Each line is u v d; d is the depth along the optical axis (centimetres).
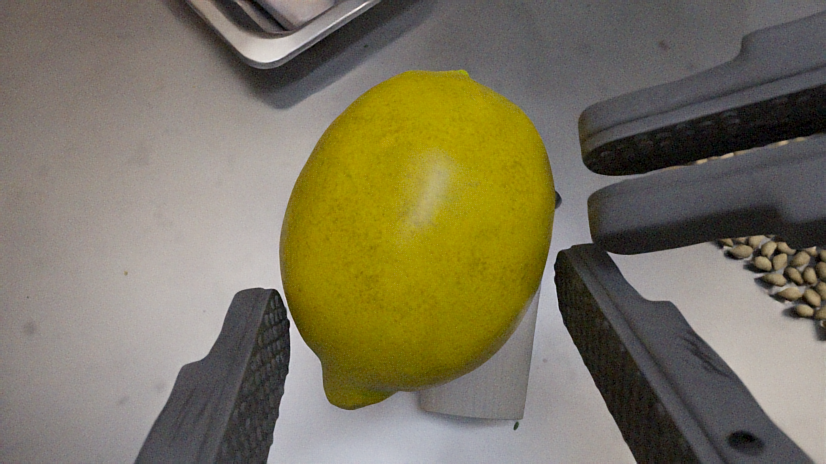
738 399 9.4
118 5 45.0
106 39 43.7
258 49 39.3
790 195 10.1
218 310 36.3
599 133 12.6
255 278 37.2
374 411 34.5
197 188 39.4
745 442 8.4
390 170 13.1
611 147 12.7
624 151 12.9
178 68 43.0
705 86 11.4
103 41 43.6
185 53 43.6
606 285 13.0
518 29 46.1
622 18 47.0
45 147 40.0
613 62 45.3
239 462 10.9
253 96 42.4
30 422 33.3
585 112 13.0
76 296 36.2
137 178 39.5
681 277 38.7
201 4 40.5
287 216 15.1
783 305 38.3
